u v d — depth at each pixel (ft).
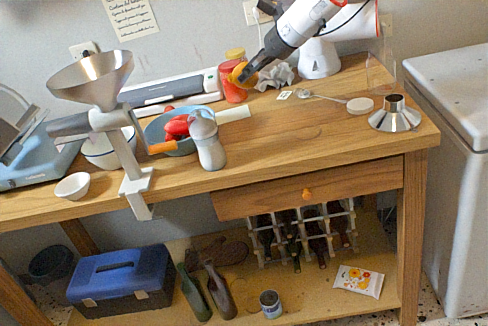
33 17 4.241
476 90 3.514
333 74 4.235
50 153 3.705
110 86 2.628
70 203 3.339
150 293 4.954
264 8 2.816
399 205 3.687
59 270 5.774
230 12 4.301
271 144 3.376
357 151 3.056
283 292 4.954
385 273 4.840
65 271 5.846
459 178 3.488
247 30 4.420
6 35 4.339
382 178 3.320
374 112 3.296
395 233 5.935
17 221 3.371
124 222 6.058
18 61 4.524
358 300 4.625
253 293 5.044
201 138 3.018
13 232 6.120
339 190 3.382
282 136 3.442
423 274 5.251
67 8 4.207
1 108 3.962
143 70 4.652
